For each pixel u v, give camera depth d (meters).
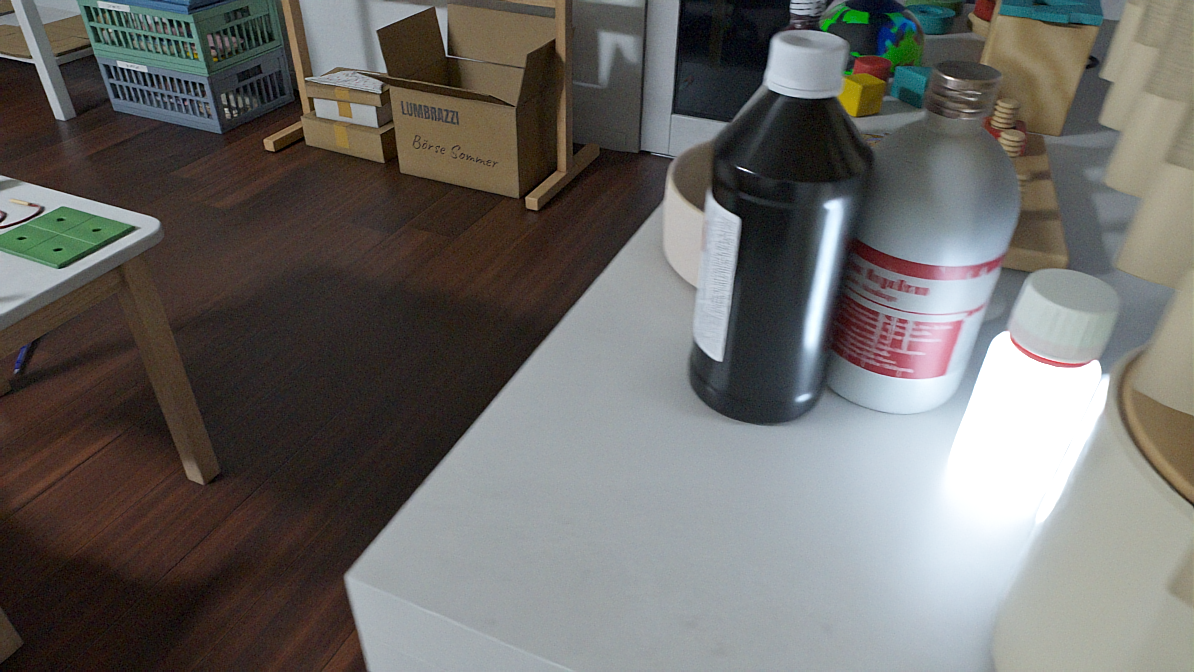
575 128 2.607
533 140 2.294
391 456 1.470
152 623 1.186
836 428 0.411
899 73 0.787
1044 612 0.263
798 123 0.334
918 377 0.402
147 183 2.352
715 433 0.406
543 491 0.373
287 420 1.543
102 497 1.380
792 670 0.303
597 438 0.402
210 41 2.671
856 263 0.389
